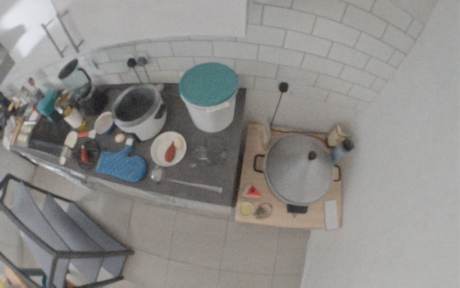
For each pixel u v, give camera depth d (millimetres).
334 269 968
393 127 669
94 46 417
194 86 726
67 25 313
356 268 746
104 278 1360
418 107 481
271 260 1487
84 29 346
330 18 521
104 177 832
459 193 246
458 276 144
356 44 586
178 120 944
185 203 1297
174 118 949
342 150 1009
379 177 759
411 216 474
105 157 843
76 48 369
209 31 388
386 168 709
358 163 991
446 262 218
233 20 353
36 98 961
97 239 1451
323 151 1084
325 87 881
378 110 799
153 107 771
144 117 753
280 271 1444
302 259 1477
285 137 1152
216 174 839
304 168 960
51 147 898
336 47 640
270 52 761
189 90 719
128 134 793
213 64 773
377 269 577
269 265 1470
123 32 384
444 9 171
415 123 508
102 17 323
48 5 217
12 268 372
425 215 395
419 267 334
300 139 1106
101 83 1062
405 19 355
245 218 1082
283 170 1020
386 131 728
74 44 354
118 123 751
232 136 907
